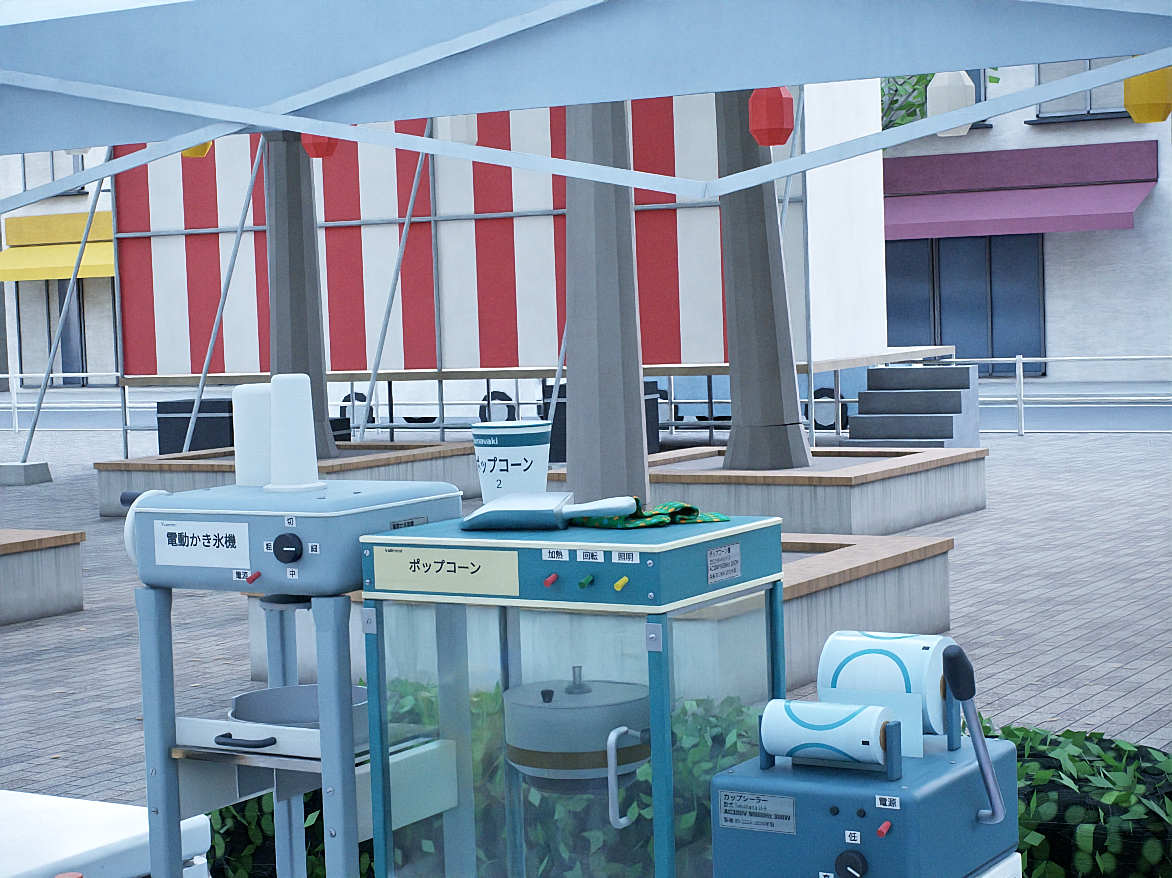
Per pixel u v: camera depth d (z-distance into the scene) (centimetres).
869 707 232.7
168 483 1658.2
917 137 266.4
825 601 884.1
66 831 304.0
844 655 247.9
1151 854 292.4
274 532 264.7
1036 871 296.1
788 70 277.4
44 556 1139.3
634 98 289.2
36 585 1134.6
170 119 330.8
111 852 295.0
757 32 279.2
